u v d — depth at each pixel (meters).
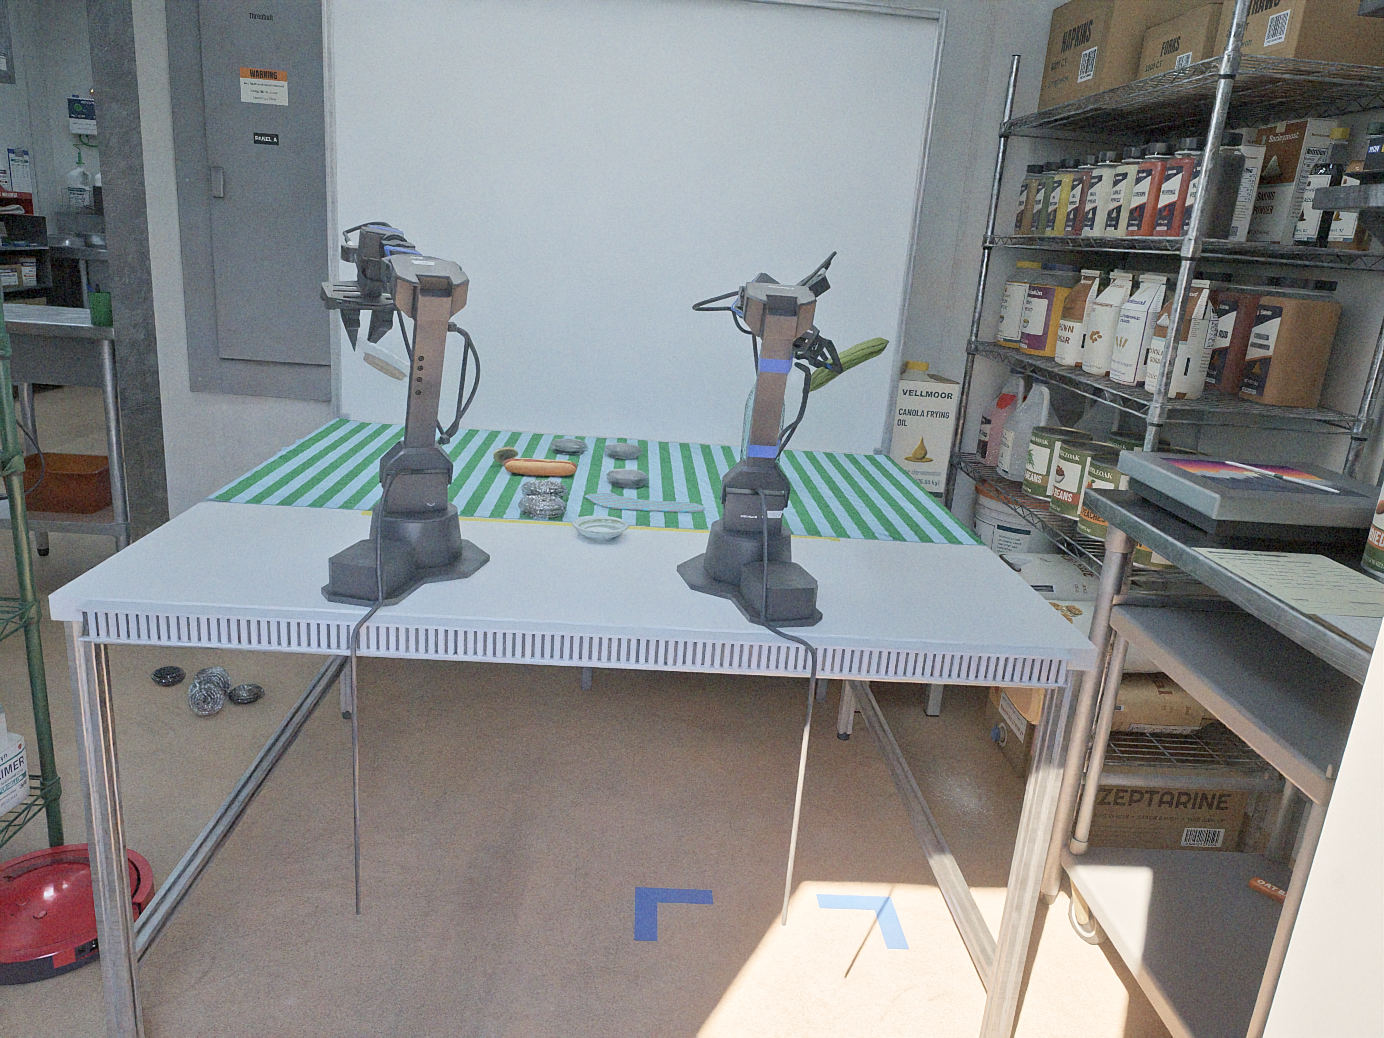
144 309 2.996
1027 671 1.348
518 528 1.705
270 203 2.891
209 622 1.266
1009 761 2.683
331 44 2.207
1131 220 2.228
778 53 2.282
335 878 2.012
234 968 1.756
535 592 1.417
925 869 2.196
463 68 2.254
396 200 2.325
